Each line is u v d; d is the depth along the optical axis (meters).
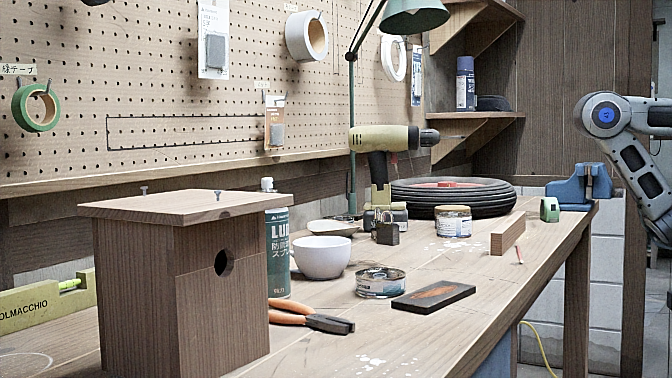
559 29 2.668
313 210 1.634
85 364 0.715
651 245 4.564
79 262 0.990
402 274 0.989
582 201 1.796
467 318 0.850
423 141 1.485
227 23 1.183
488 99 2.585
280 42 1.411
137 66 1.038
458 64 2.339
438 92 2.466
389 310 0.894
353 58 1.613
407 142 1.484
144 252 0.636
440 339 0.772
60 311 0.893
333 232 1.393
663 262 4.780
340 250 1.064
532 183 2.783
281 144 1.379
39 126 0.830
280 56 1.415
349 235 1.423
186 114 1.147
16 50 0.844
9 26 0.834
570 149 2.697
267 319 0.733
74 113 0.931
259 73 1.344
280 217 0.939
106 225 0.665
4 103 0.832
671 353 2.960
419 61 2.069
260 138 1.354
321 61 1.576
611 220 2.651
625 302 2.656
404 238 1.432
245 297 0.700
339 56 1.660
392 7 1.352
